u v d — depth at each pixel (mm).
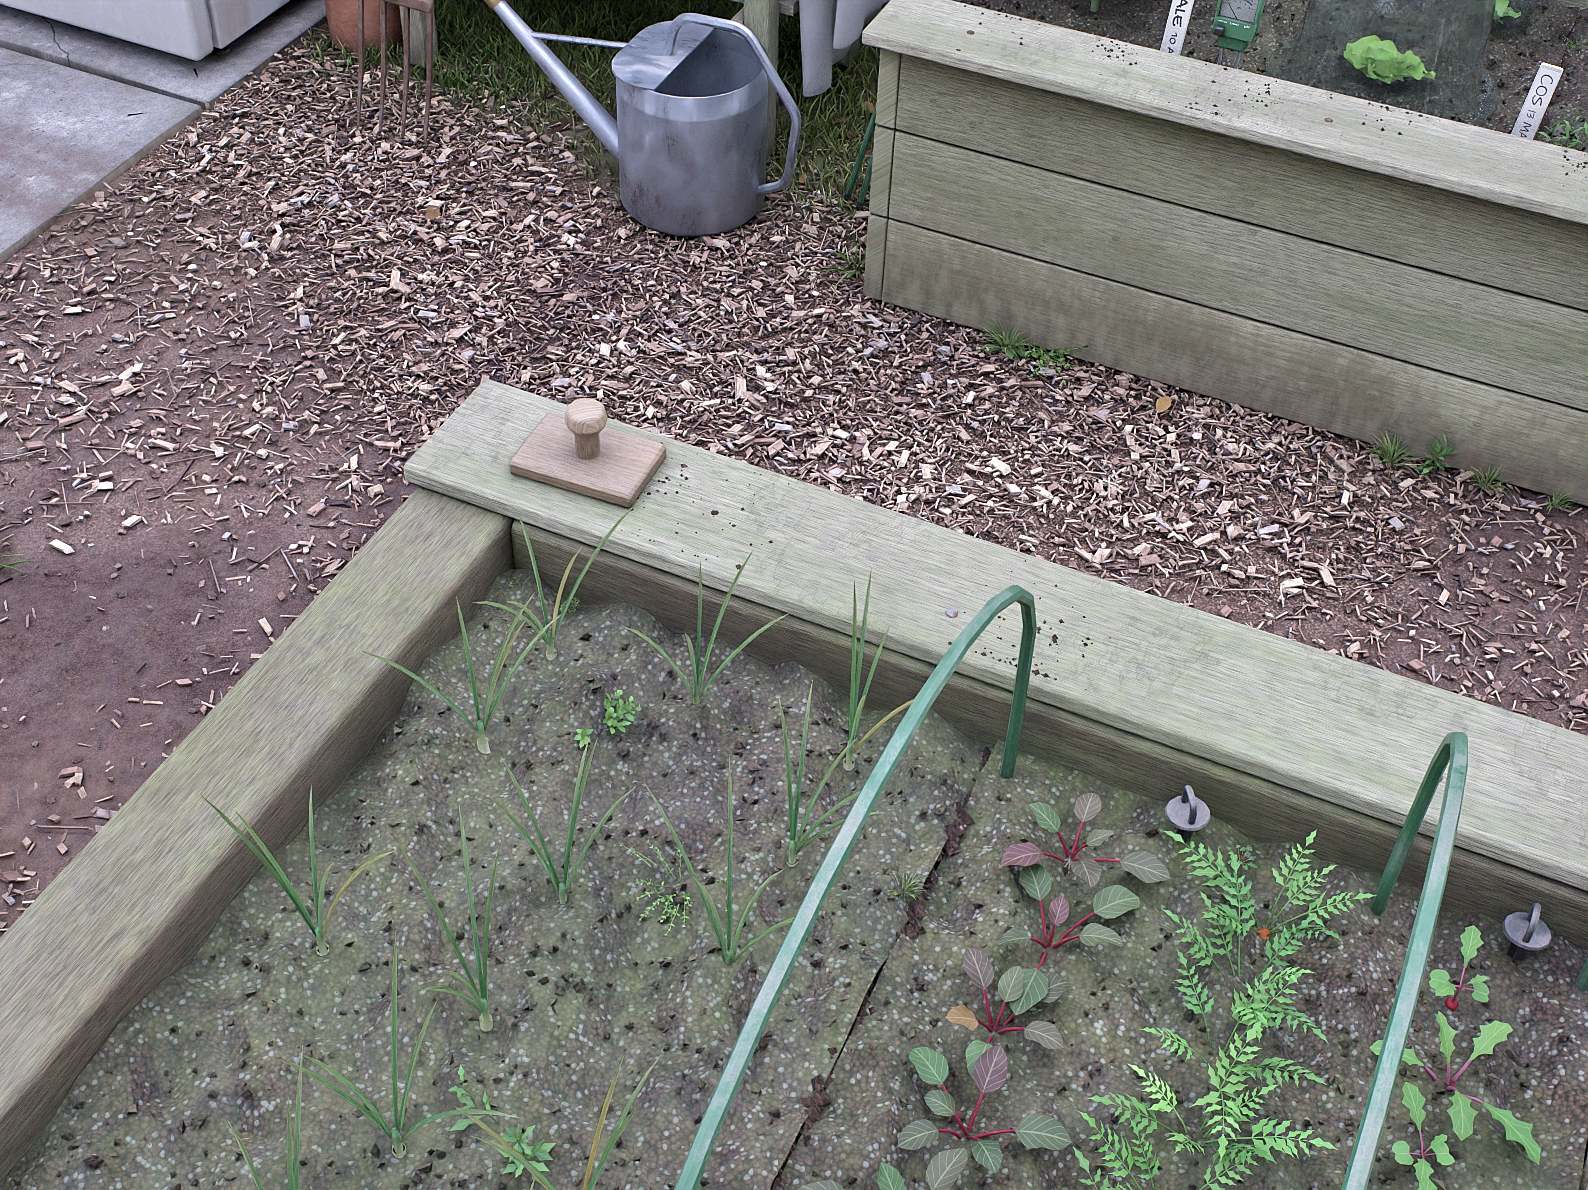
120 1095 1307
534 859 1462
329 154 3186
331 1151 1287
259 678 1523
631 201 3050
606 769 1540
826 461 2669
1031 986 1376
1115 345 2805
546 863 1405
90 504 2550
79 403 2702
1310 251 2570
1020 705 1473
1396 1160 1286
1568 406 2564
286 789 1453
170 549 2496
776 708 1586
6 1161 1265
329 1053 1334
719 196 2998
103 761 2233
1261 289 2640
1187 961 1421
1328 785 1454
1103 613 1577
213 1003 1372
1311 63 2718
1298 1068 1304
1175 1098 1339
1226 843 1501
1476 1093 1346
